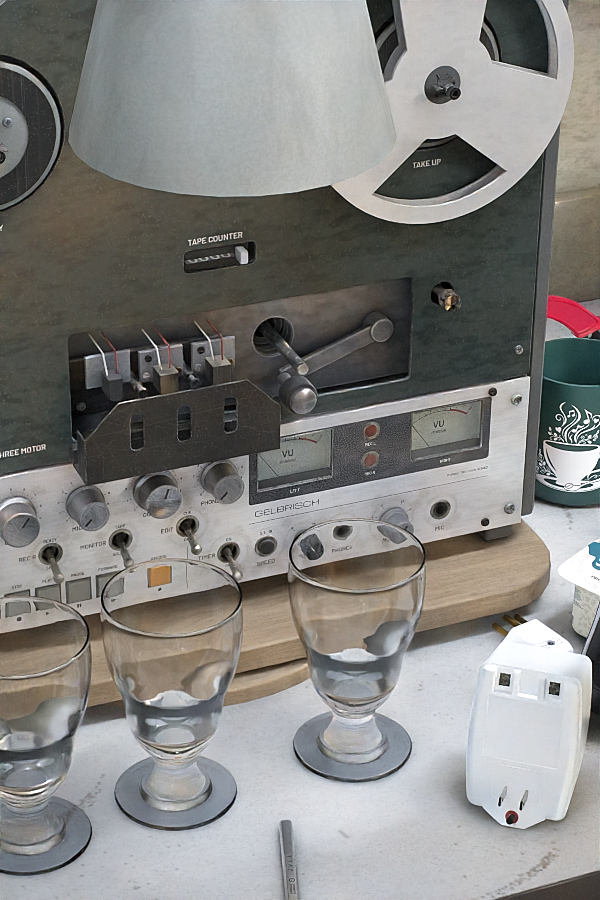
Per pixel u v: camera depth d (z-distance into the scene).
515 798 1.347
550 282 1.964
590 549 1.529
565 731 1.327
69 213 1.318
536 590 1.537
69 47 1.271
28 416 1.370
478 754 1.346
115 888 1.302
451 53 1.348
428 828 1.352
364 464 1.483
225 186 0.985
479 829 1.352
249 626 1.477
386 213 1.382
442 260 1.435
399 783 1.390
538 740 1.333
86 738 1.426
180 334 1.415
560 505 1.683
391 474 1.496
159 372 1.375
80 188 1.314
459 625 1.542
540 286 1.478
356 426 1.467
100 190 1.319
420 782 1.391
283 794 1.379
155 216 1.341
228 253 1.377
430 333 1.458
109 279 1.349
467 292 1.454
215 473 1.426
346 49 0.995
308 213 1.381
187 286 1.372
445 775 1.397
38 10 1.254
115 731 1.433
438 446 1.504
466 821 1.358
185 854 1.329
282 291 1.400
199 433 1.382
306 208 1.379
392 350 1.483
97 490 1.407
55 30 1.263
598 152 1.946
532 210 1.444
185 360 1.420
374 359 1.481
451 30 1.341
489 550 1.562
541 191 1.445
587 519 1.666
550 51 1.387
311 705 1.460
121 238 1.339
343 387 1.493
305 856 1.328
